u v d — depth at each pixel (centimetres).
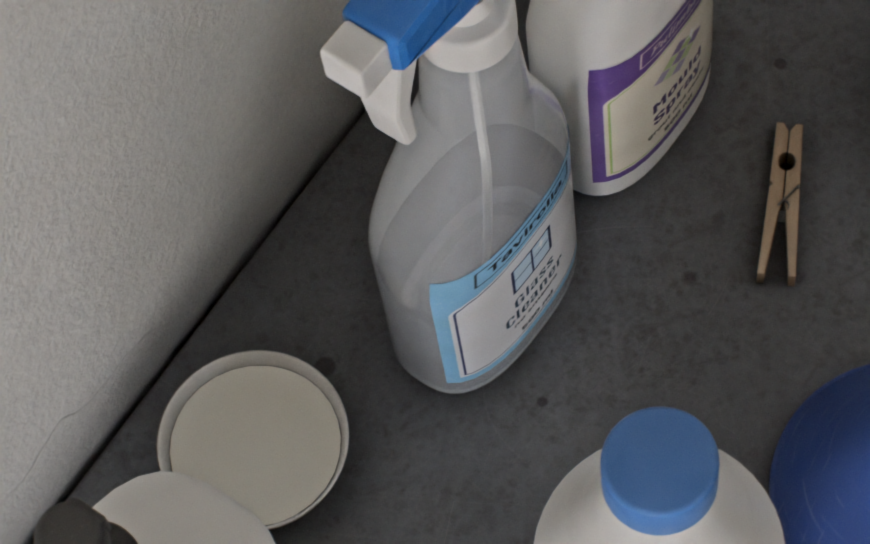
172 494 75.3
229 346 97.7
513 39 79.0
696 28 93.7
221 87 89.8
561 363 96.1
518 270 89.3
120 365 94.6
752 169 99.3
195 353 97.7
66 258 85.7
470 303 88.1
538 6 89.6
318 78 97.4
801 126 98.8
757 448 93.6
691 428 68.6
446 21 74.5
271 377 95.3
